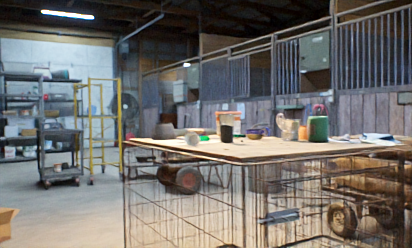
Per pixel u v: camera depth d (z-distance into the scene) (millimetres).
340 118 4853
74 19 10482
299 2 9545
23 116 7451
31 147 7623
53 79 9222
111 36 10863
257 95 8885
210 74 8182
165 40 11877
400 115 4140
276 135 5953
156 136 1929
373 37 5315
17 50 9540
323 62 5068
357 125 4629
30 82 9712
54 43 10000
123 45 10820
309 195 3515
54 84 10020
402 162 1384
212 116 7678
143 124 11041
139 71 11356
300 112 5482
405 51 5735
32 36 9768
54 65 10011
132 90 11413
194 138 1582
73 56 10263
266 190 1050
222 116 1647
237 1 8521
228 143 1625
